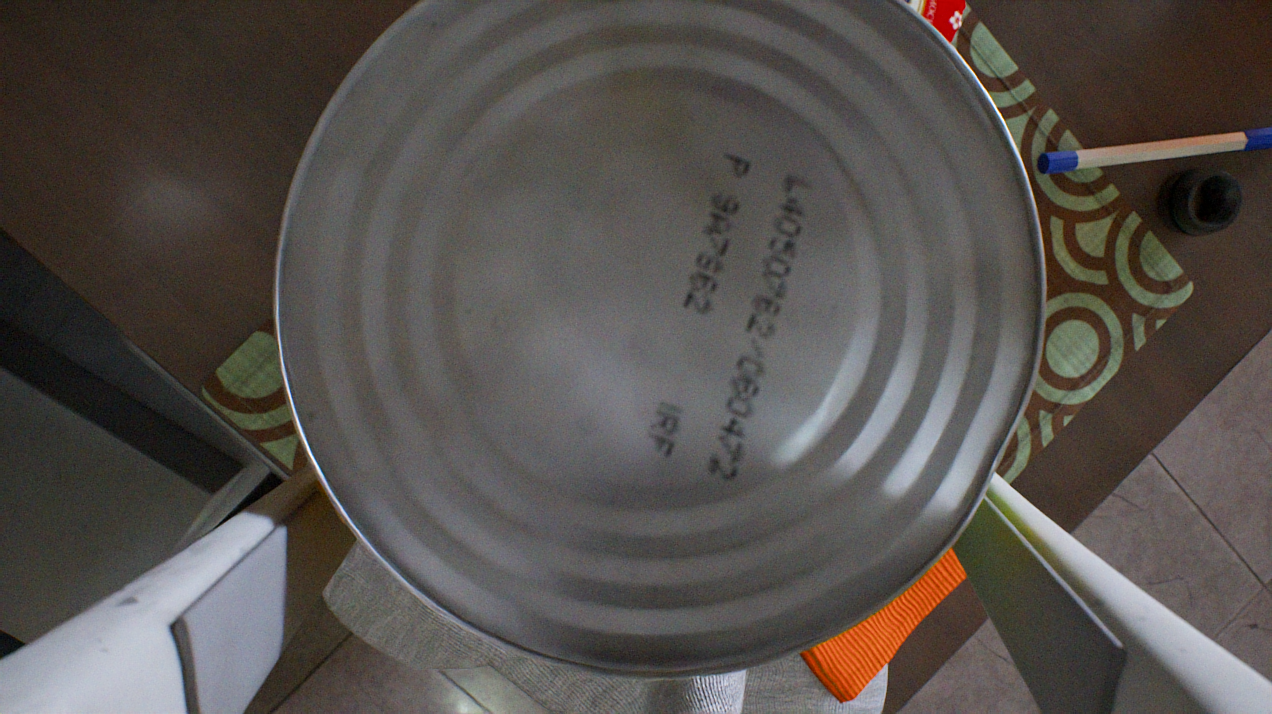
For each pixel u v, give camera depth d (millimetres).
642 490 88
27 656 64
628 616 87
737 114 92
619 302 90
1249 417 1274
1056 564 85
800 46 92
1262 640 1324
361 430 90
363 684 1096
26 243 337
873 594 87
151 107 339
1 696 59
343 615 371
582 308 90
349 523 88
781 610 86
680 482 88
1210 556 1291
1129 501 1257
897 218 90
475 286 90
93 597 792
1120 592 78
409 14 93
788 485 88
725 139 91
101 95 336
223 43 341
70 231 339
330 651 1084
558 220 91
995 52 392
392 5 349
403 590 361
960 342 89
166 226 345
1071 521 431
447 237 91
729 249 90
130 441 787
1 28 327
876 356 89
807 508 88
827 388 88
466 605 88
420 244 91
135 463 784
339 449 89
